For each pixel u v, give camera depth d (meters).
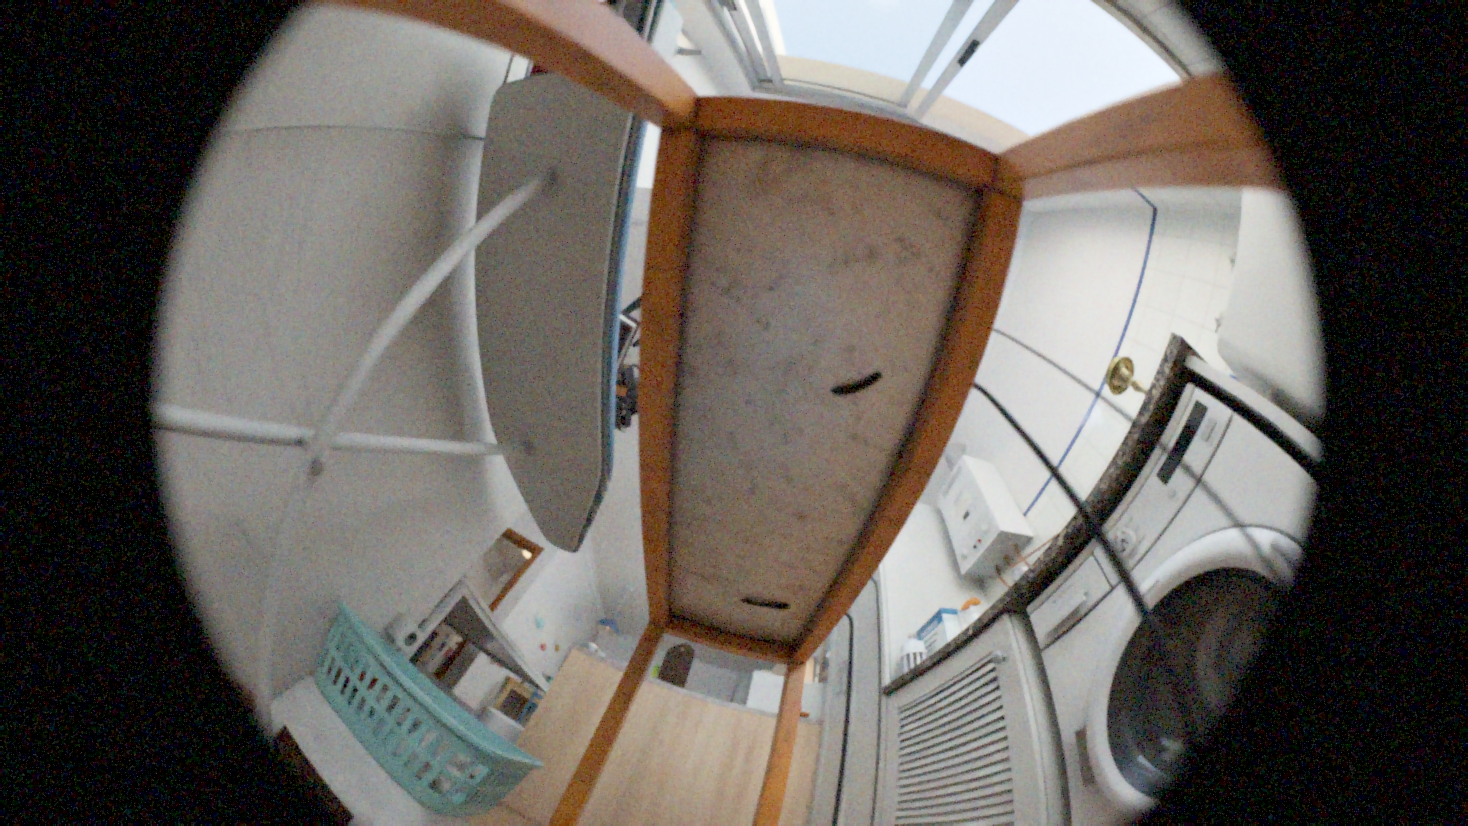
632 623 4.652
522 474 0.650
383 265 0.314
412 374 0.425
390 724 0.147
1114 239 0.809
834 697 1.166
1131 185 0.075
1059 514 0.963
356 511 0.320
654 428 0.355
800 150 0.245
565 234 0.412
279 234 0.128
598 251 0.413
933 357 0.290
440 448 0.374
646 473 0.384
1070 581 0.417
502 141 0.367
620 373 0.774
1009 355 1.656
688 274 0.313
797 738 1.032
